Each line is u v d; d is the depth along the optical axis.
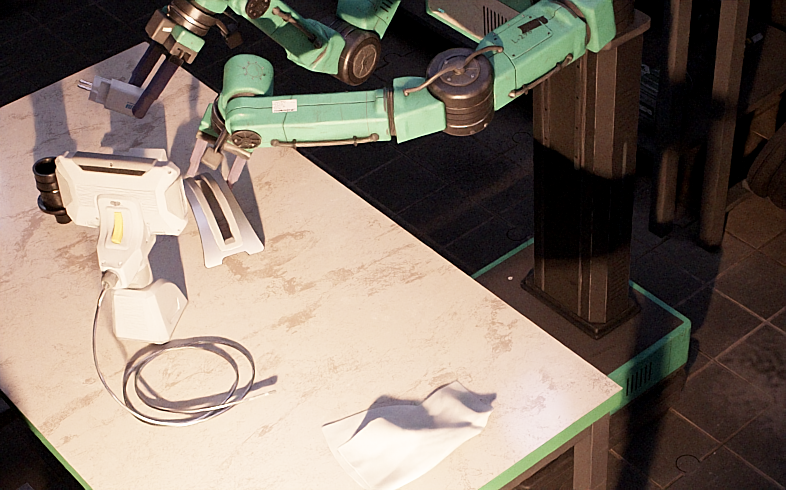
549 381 1.846
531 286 2.748
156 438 1.806
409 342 1.907
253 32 3.887
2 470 2.823
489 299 1.959
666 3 2.810
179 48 1.989
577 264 2.589
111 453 1.792
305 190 2.143
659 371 2.689
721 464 2.753
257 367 1.886
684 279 3.123
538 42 1.885
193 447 1.793
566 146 2.426
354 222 2.086
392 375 1.865
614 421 2.698
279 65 3.770
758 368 2.927
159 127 2.270
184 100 2.319
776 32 3.454
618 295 2.637
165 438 1.805
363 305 1.961
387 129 1.863
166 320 1.915
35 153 2.236
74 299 1.995
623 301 2.662
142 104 2.030
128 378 1.872
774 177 2.838
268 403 1.840
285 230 2.080
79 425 1.828
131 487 1.751
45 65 3.818
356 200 2.121
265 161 2.197
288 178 2.165
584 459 1.916
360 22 2.186
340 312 1.953
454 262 3.195
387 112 1.851
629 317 2.687
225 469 1.765
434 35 3.838
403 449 1.754
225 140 1.941
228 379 1.873
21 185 2.181
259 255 2.043
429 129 1.884
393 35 3.846
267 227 2.086
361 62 2.205
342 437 1.789
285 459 1.772
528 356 1.879
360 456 1.766
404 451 1.753
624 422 2.703
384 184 3.401
